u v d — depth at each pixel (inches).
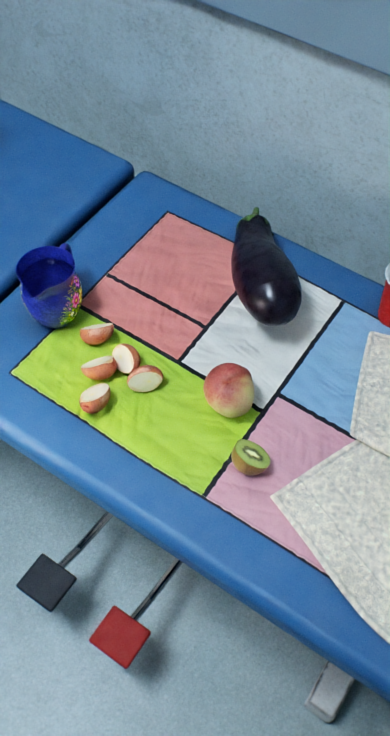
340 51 44.38
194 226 53.68
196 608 61.01
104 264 51.42
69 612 60.60
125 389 45.52
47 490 66.75
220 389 42.48
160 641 59.44
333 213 55.46
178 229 53.47
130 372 45.22
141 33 53.85
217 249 52.43
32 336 47.72
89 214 55.30
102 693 57.13
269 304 44.07
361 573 39.05
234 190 60.10
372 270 57.37
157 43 53.63
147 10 51.98
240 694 57.31
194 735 55.60
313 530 40.37
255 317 45.37
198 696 57.16
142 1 51.67
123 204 54.87
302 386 45.93
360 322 48.93
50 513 65.49
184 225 53.72
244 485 41.99
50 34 59.66
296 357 47.19
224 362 46.84
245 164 57.22
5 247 52.13
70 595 61.39
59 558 63.17
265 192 58.14
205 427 44.10
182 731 55.73
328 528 40.45
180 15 50.59
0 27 62.71
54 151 58.11
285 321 44.78
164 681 57.72
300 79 48.57
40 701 56.71
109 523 65.08
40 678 57.65
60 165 57.19
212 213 54.54
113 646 52.23
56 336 47.73
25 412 44.46
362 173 51.13
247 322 48.73
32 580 54.79
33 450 43.38
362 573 39.05
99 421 44.18
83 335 46.37
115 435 43.66
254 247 47.04
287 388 45.82
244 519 40.82
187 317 48.86
